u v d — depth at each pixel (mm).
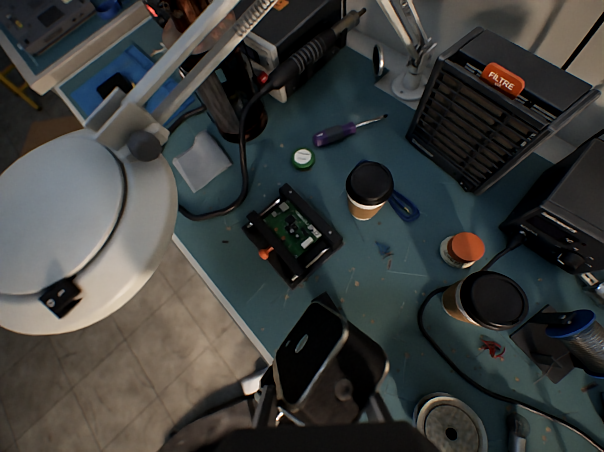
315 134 496
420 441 123
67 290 167
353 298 415
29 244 180
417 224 438
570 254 342
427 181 460
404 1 323
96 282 176
